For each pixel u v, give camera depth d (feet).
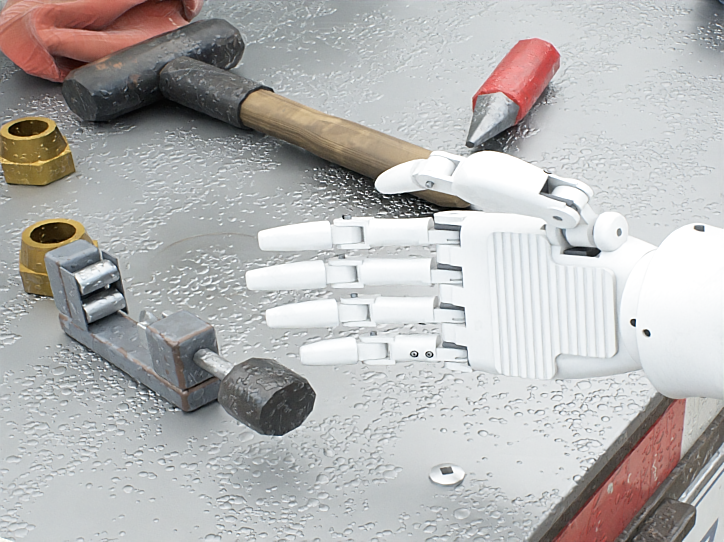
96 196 2.981
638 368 2.004
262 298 2.651
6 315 2.642
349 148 2.944
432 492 2.204
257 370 2.207
